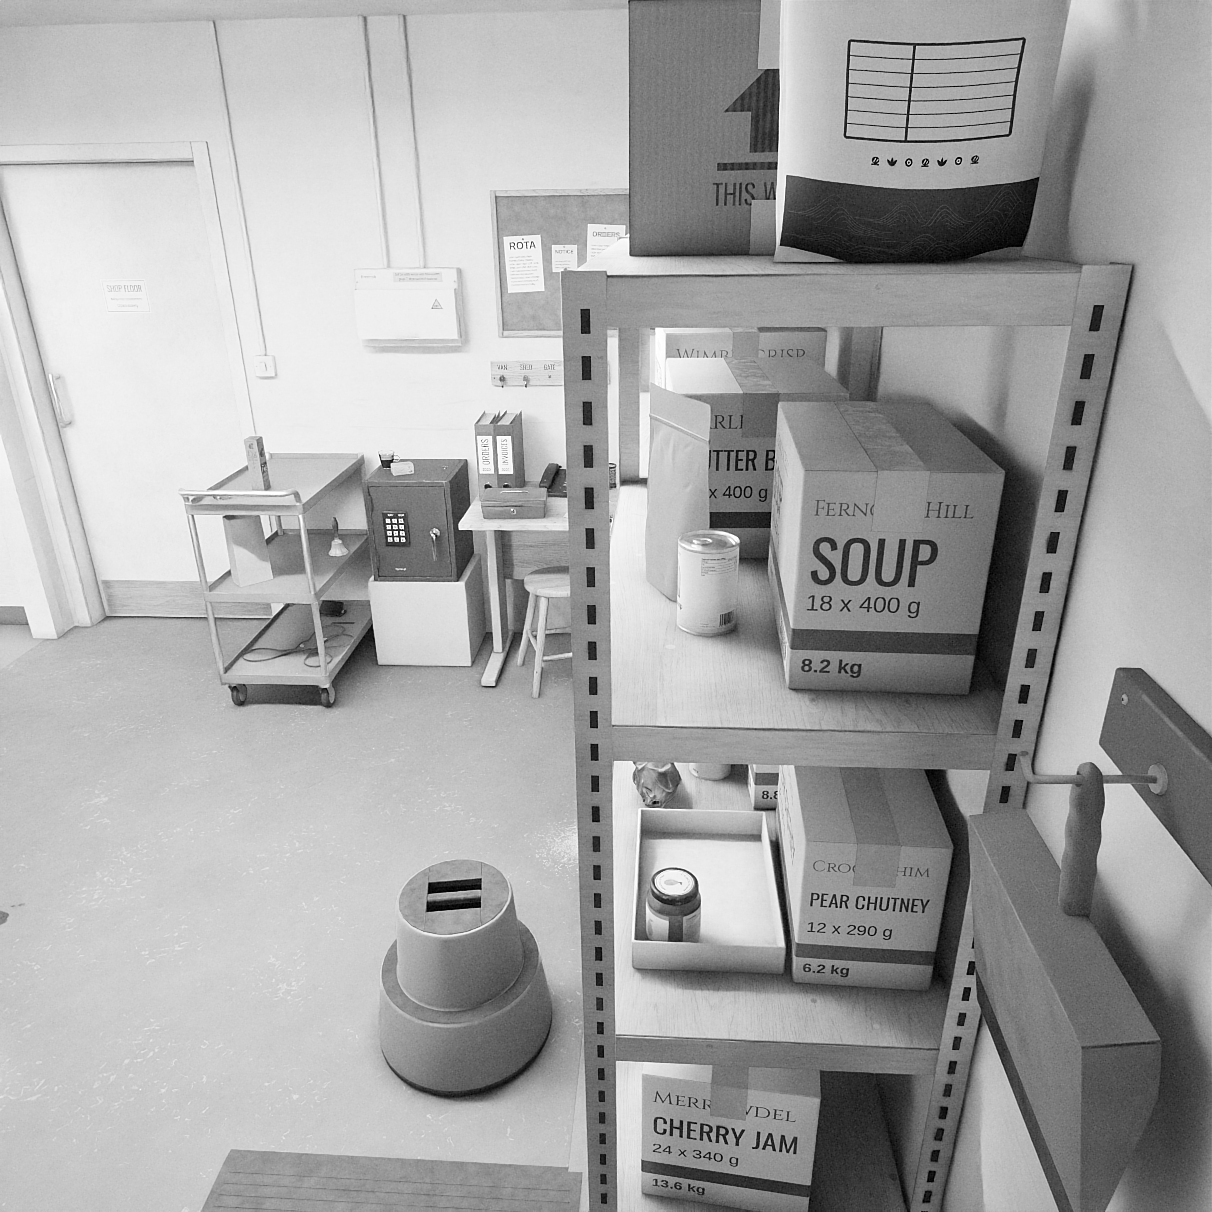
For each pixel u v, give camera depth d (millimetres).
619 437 1672
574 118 3485
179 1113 2061
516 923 2152
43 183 3800
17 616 4508
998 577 1011
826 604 939
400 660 4057
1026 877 723
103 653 4220
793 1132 1243
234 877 2789
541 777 3256
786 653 995
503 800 3133
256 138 3584
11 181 3805
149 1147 1987
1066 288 731
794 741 913
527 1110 2056
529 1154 1961
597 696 905
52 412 4180
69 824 3042
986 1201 1021
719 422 1266
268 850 2904
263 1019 2298
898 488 883
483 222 3653
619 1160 1394
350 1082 2128
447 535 3808
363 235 3702
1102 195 780
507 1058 2101
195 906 2675
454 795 3163
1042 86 782
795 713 937
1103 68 782
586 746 929
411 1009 2068
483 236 3674
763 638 1099
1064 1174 667
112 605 4571
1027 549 931
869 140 785
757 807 1489
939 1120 1108
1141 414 711
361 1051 2206
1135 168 725
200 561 3454
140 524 4386
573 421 797
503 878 2169
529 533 3992
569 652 4166
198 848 2918
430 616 3961
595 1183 1194
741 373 1392
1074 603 823
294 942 2538
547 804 3108
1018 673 865
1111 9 769
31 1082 2140
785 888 1264
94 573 4504
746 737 915
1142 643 705
